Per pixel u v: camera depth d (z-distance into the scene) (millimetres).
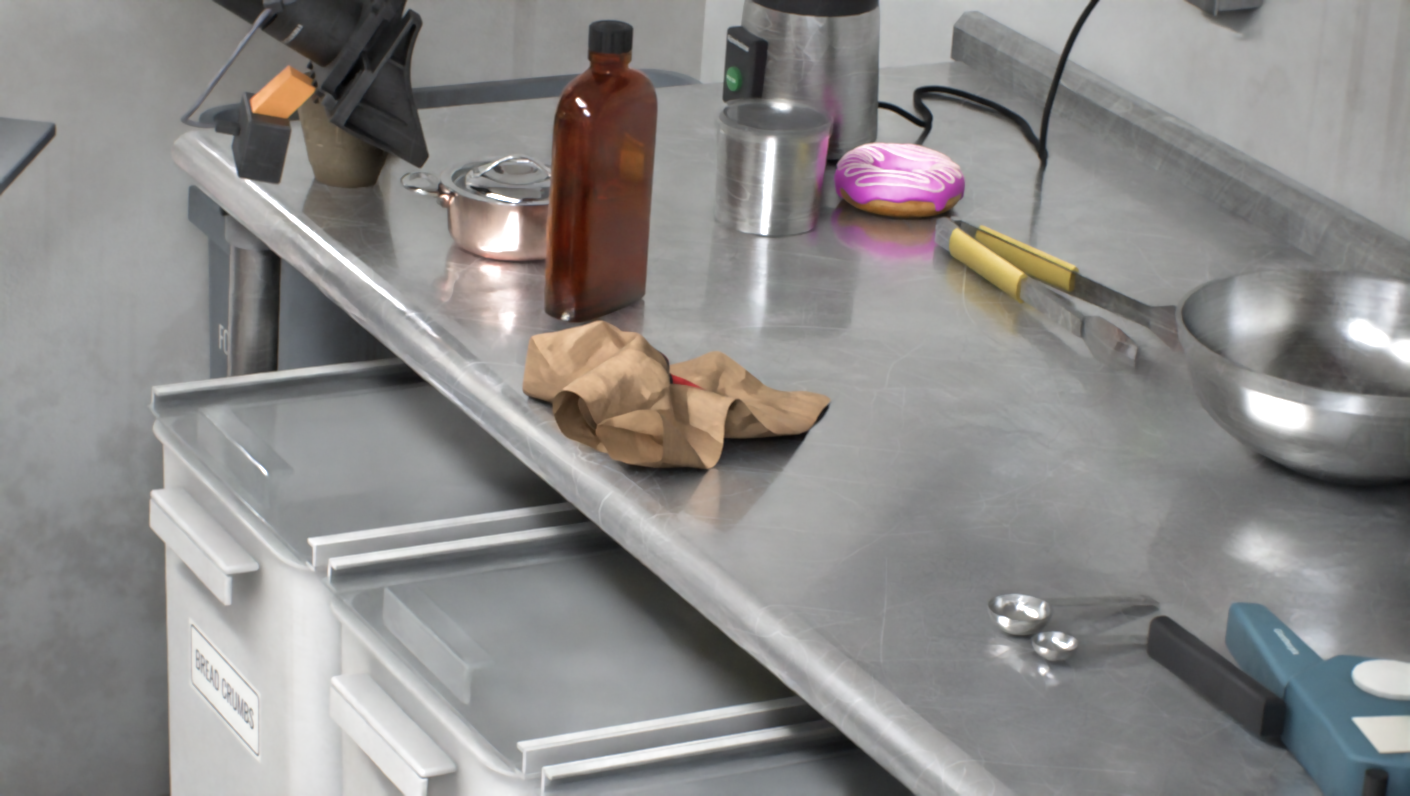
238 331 3423
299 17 3057
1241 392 2788
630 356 2778
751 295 3114
